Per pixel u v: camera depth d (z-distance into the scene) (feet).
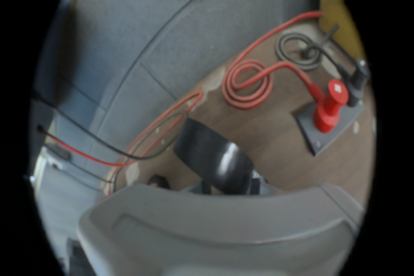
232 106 0.748
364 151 0.197
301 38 0.560
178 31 0.694
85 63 0.565
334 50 0.396
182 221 0.189
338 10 0.222
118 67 0.725
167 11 0.578
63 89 0.568
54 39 0.232
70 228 2.883
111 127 1.127
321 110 0.318
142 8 0.513
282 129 0.525
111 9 0.431
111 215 0.173
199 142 0.343
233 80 0.774
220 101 0.818
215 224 0.178
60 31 0.257
